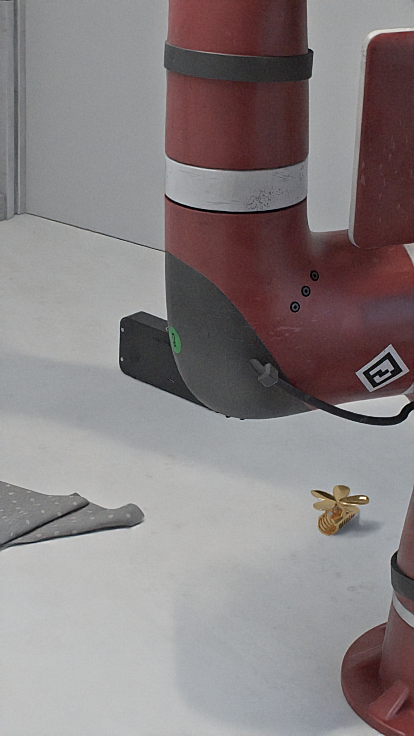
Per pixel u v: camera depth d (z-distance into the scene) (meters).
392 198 1.389
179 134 1.370
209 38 1.333
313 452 1.988
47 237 2.553
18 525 1.789
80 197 2.575
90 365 2.171
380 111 1.357
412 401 1.494
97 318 2.300
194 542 1.803
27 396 2.088
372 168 1.374
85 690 1.568
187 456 1.969
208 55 1.334
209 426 2.036
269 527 1.835
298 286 1.402
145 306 2.341
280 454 1.981
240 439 2.010
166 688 1.575
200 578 1.741
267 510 1.867
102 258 2.488
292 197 1.384
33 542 1.791
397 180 1.384
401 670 1.541
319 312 1.411
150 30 2.419
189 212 1.381
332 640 1.653
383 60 1.343
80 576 1.737
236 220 1.370
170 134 1.381
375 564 1.777
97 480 1.912
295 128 1.367
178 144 1.373
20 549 1.778
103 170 2.537
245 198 1.365
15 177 2.611
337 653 1.634
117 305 2.341
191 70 1.344
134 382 2.133
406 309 1.438
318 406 1.431
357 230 1.392
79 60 2.501
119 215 2.545
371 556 1.791
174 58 1.357
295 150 1.373
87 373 2.151
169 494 1.890
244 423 2.046
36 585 1.719
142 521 1.837
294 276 1.400
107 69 2.479
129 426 2.029
